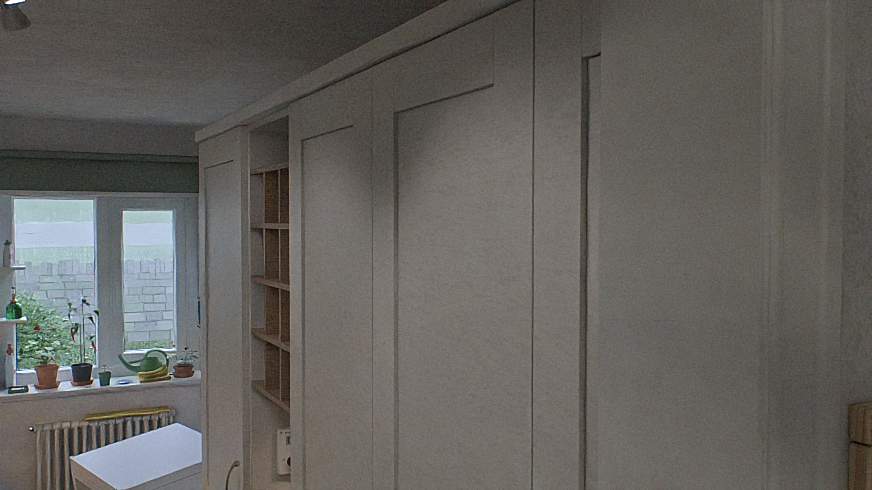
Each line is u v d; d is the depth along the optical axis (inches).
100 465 133.47
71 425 173.23
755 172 17.96
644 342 21.28
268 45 99.53
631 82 21.58
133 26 89.84
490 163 40.42
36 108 155.78
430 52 45.55
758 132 17.87
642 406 21.38
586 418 33.75
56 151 171.81
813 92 18.52
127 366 187.00
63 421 173.16
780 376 18.10
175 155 183.23
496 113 39.27
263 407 87.45
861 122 20.06
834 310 18.69
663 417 20.68
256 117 80.51
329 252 62.17
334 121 59.87
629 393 21.84
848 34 19.74
